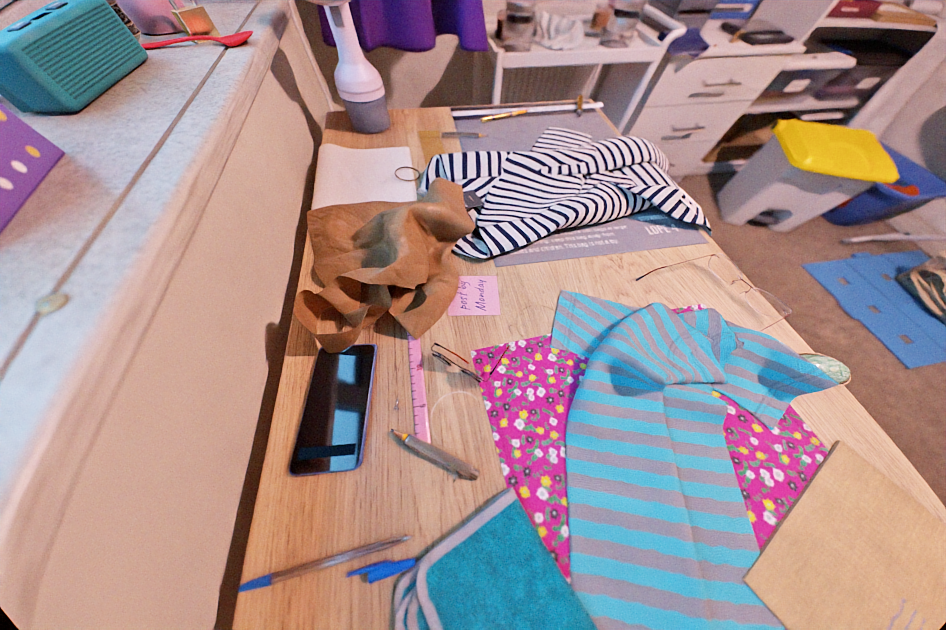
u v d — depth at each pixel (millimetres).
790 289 1349
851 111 1681
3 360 161
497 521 261
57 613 163
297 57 667
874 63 1351
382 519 272
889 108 1496
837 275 1398
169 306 263
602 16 1124
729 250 1473
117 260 200
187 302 281
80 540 182
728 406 339
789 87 1420
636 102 1183
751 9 1292
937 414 1062
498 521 261
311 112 697
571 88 1529
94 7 308
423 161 589
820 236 1548
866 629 240
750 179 1480
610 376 334
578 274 440
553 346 369
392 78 1354
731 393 344
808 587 255
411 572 247
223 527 287
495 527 259
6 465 135
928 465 970
